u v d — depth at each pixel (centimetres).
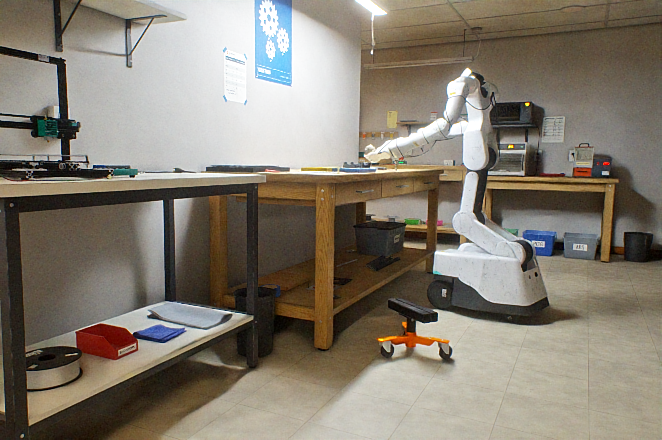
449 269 331.2
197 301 290.9
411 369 243.0
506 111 586.9
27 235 200.1
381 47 641.7
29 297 202.5
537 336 292.3
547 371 244.0
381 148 336.7
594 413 204.6
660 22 523.3
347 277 339.5
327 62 414.6
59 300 214.0
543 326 310.2
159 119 256.6
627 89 540.5
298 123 379.3
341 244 461.5
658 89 529.2
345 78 446.8
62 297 215.1
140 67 244.1
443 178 571.7
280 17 348.8
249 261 236.0
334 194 259.5
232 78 306.3
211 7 286.2
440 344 255.9
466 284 325.0
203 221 291.0
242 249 326.3
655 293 394.3
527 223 594.1
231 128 308.5
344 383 226.7
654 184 538.1
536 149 582.7
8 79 190.3
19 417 140.7
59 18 206.1
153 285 260.1
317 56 398.9
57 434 183.9
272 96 346.1
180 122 269.8
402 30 557.2
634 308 352.7
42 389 160.6
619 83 543.0
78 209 219.1
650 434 190.3
